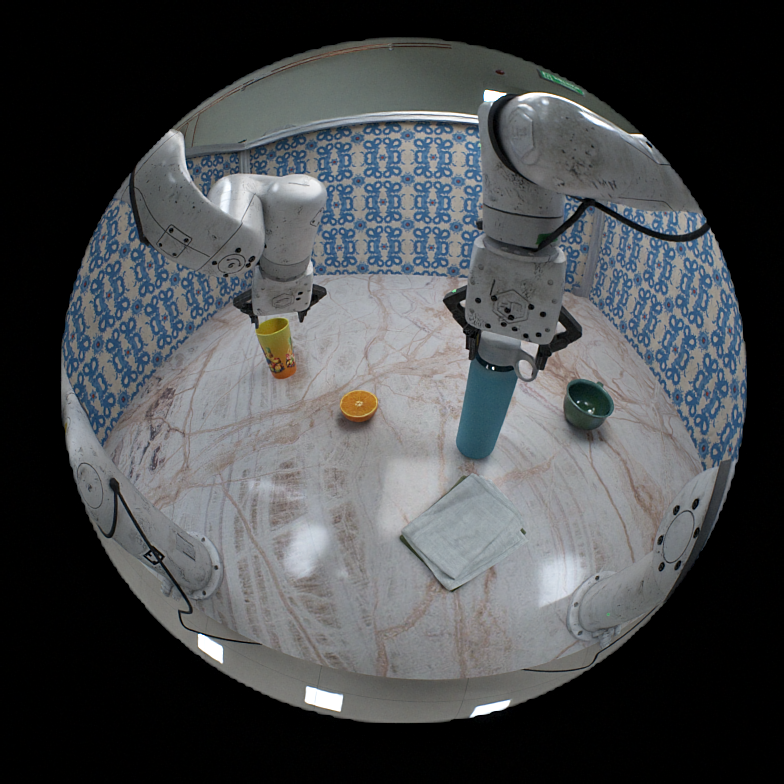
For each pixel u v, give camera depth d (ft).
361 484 1.391
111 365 1.493
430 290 3.397
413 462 1.502
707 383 1.236
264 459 1.482
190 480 1.299
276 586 0.924
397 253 3.688
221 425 1.667
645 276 2.116
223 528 1.109
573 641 0.615
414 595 0.944
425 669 0.649
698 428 1.320
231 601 0.804
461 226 3.339
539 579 0.941
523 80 2.514
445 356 2.277
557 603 0.821
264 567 0.989
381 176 2.989
